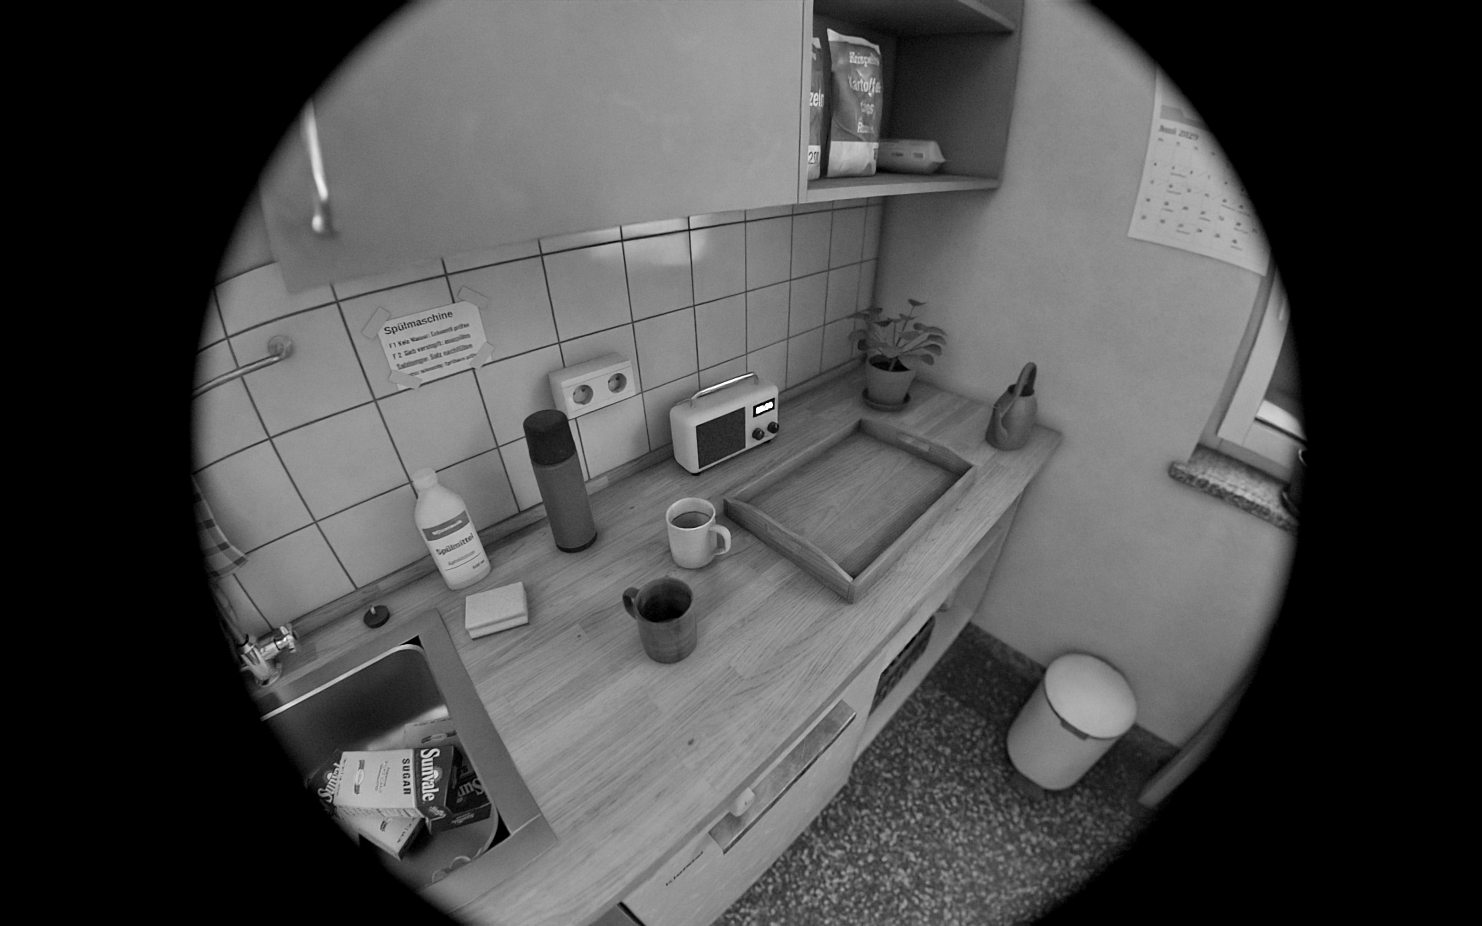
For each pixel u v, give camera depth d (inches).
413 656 27.80
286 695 23.50
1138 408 41.58
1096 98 34.40
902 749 55.32
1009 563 58.22
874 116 35.49
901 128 47.03
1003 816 47.95
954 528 36.32
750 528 35.76
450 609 29.96
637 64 17.53
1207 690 43.66
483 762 21.93
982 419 50.22
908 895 42.18
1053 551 53.23
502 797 20.60
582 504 32.96
